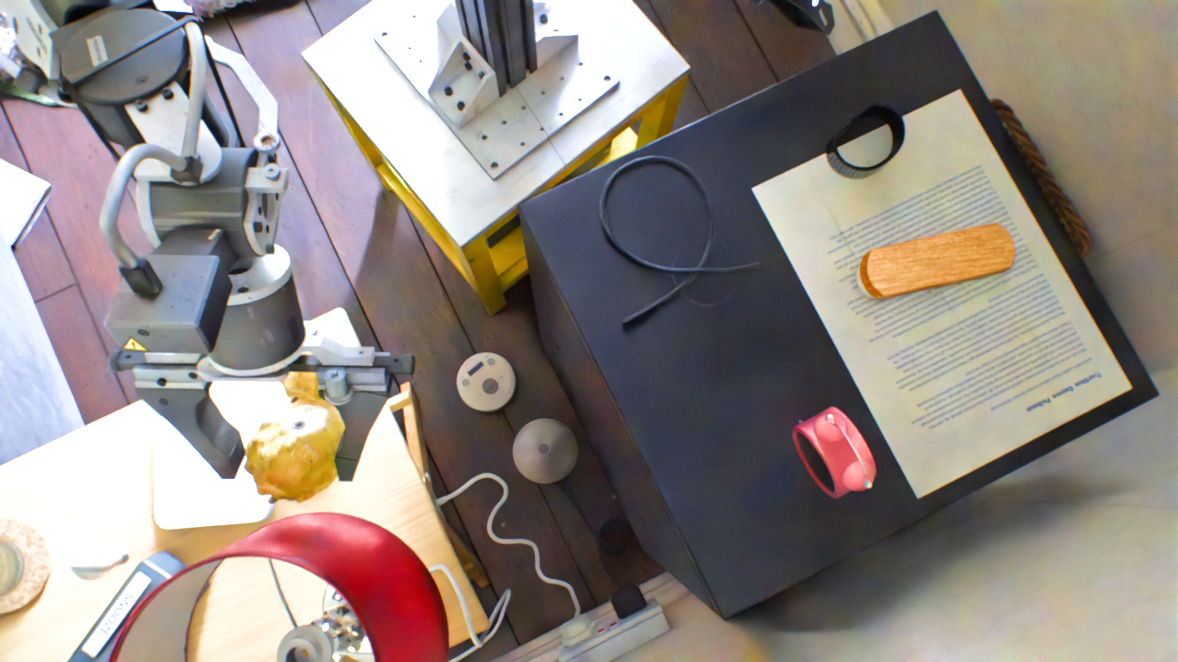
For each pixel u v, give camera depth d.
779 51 1.621
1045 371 0.761
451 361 1.528
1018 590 0.686
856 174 0.770
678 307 0.763
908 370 0.759
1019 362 0.762
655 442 0.746
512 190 1.084
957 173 0.785
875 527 0.740
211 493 0.899
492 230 1.110
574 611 1.472
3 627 0.898
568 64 1.098
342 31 1.109
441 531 0.920
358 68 1.102
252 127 1.581
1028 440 0.753
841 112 0.792
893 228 0.777
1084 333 0.767
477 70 1.059
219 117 0.516
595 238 0.771
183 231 0.445
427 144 1.090
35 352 1.376
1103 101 1.102
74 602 0.903
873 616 0.796
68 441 0.926
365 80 1.100
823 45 1.625
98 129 0.469
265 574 0.910
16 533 0.906
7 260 1.428
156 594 0.531
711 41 1.622
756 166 0.783
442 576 0.913
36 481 0.919
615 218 0.774
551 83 1.094
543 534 1.489
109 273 1.538
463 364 1.480
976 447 0.751
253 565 0.911
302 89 1.593
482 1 0.872
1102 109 1.110
